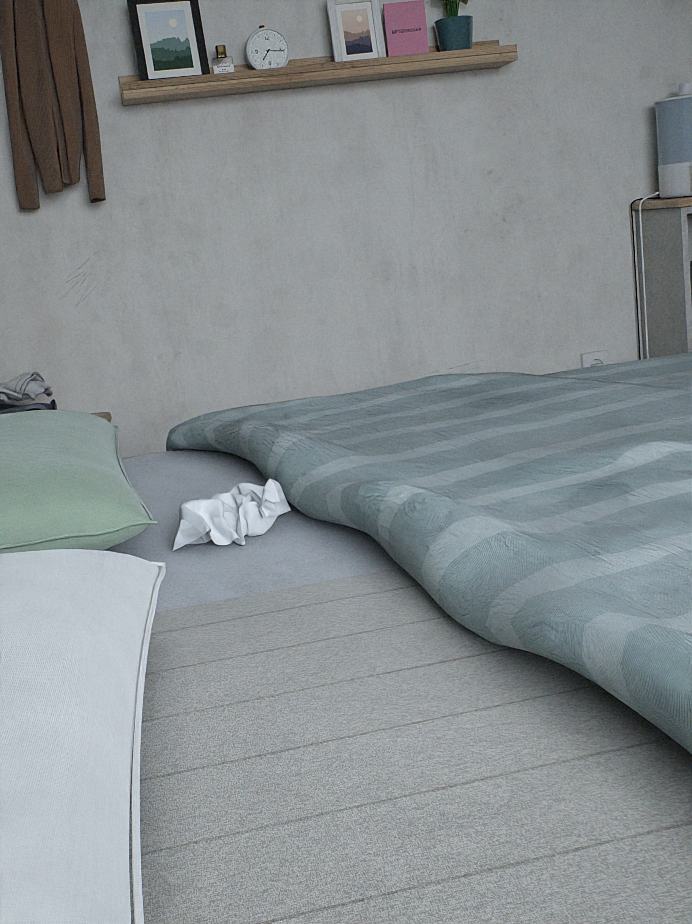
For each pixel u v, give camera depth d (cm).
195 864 60.9
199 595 107.2
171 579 113.3
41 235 277.3
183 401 292.6
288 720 77.0
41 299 280.2
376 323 299.3
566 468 120.4
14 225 275.5
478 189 297.9
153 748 75.3
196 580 112.0
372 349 300.4
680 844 57.3
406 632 90.3
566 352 312.1
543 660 81.7
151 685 85.9
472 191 297.7
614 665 66.6
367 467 129.4
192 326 289.3
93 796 50.6
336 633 91.9
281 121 283.9
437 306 301.8
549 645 73.6
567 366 313.0
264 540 123.1
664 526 94.8
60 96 259.3
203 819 65.4
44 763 50.8
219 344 291.7
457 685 79.3
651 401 150.6
